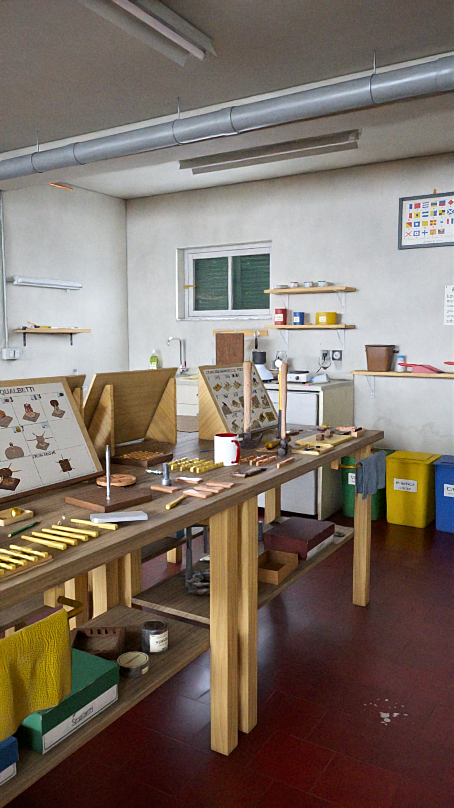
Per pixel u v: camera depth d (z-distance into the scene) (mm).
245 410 2393
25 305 4625
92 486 1810
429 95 2686
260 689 2208
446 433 4266
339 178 4483
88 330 5009
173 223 5256
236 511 1823
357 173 4413
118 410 2341
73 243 4996
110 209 5336
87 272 5145
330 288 4386
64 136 3746
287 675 2298
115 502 1567
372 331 4464
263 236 4837
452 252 4136
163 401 2519
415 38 2517
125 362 5607
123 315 5550
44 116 3402
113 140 3305
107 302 5367
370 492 2544
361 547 2858
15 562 1166
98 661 1556
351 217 4465
